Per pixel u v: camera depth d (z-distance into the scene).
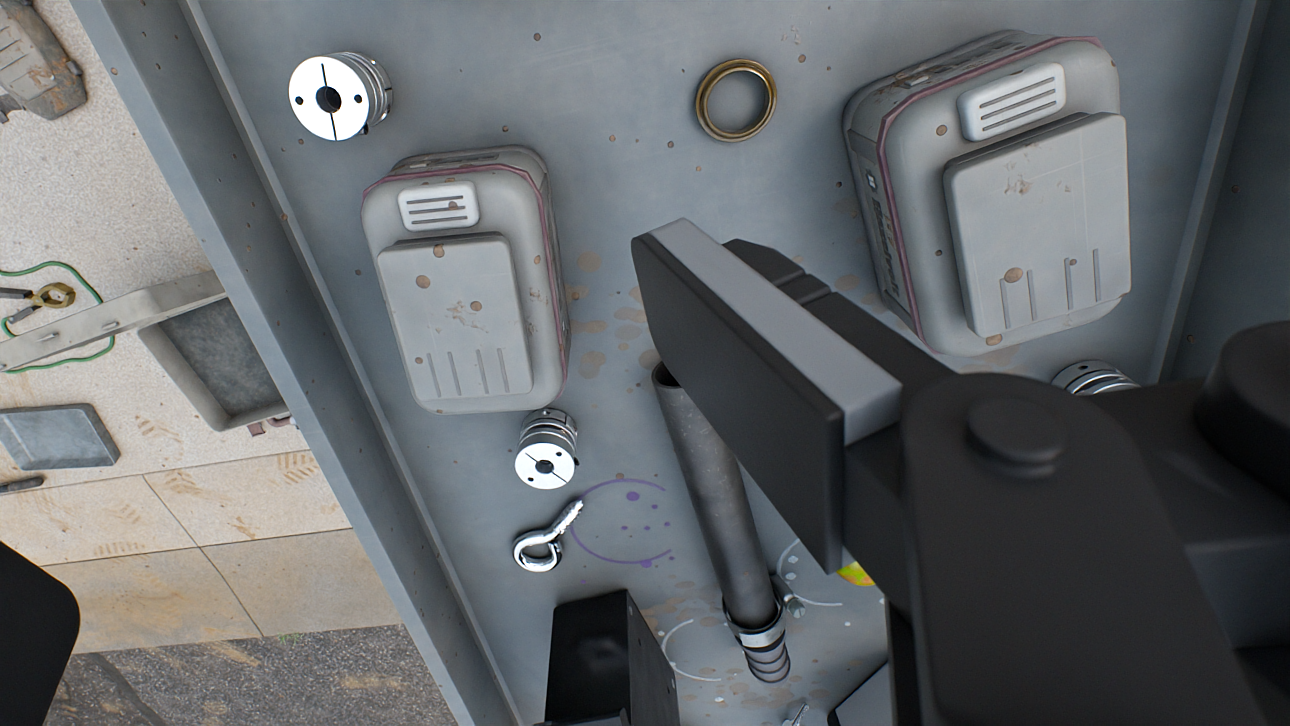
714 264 0.061
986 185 0.193
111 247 1.209
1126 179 0.189
